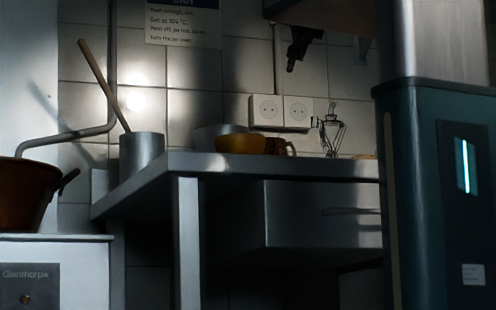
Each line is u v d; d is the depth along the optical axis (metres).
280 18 1.935
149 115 2.723
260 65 2.858
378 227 2.132
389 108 1.720
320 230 2.087
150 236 2.662
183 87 2.769
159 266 2.658
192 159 2.012
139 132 2.513
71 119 2.651
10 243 2.025
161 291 2.645
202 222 2.419
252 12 2.880
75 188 2.621
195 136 2.510
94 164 2.649
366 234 2.120
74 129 2.649
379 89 1.743
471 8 1.818
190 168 2.007
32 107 2.621
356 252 2.350
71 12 2.705
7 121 2.593
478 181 1.730
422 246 1.651
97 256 2.077
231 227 2.234
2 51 2.622
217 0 2.848
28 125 2.609
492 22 3.131
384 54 1.762
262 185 2.070
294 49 2.303
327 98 2.911
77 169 2.311
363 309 2.822
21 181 2.149
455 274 1.668
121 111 2.699
